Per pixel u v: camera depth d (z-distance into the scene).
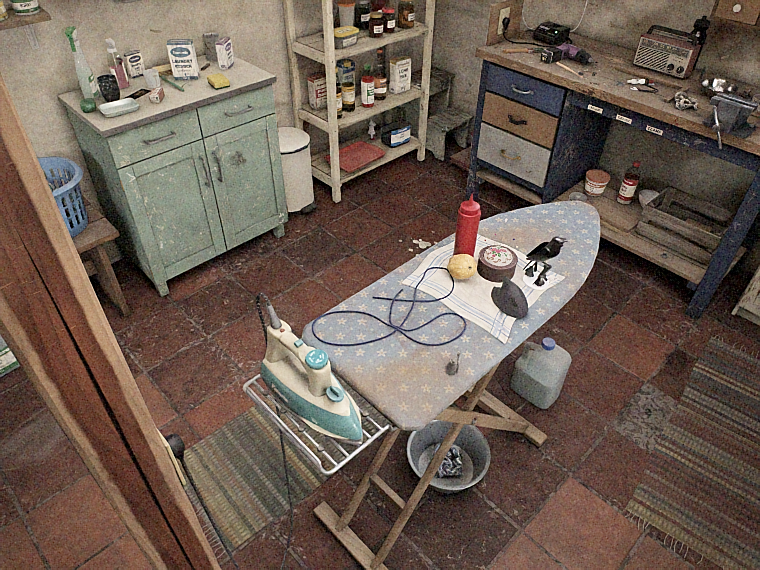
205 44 2.507
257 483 1.930
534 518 1.855
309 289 2.693
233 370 2.311
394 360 1.216
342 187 3.389
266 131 2.562
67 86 2.272
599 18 2.813
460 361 1.217
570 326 2.530
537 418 2.154
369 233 3.040
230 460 1.995
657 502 1.894
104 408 0.691
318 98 3.087
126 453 0.756
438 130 3.516
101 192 2.504
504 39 2.812
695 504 1.890
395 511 1.866
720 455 2.033
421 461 2.003
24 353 0.580
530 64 2.572
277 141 2.626
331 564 1.733
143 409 0.741
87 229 2.280
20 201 0.502
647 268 2.850
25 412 2.136
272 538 1.791
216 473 1.955
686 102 2.239
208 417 2.135
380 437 2.080
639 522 1.846
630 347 2.439
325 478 1.951
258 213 2.775
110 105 2.152
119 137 2.086
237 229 2.729
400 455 2.025
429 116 3.874
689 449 2.051
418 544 1.785
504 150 2.913
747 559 1.750
